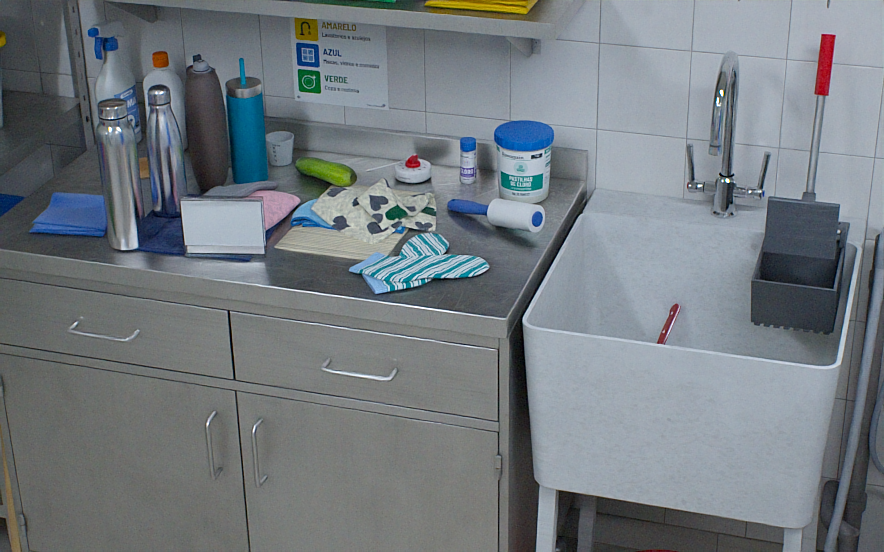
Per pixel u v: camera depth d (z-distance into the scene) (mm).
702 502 2782
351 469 2965
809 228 2826
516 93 3188
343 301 2784
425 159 3291
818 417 2627
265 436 2993
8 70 3539
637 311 3171
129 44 3414
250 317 2880
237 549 3143
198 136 3112
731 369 2628
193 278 2861
